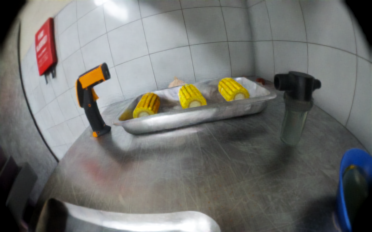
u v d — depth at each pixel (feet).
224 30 1.272
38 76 1.148
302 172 0.315
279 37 0.835
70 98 1.505
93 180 0.480
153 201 0.380
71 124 1.731
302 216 0.185
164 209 0.349
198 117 0.701
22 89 1.040
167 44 1.339
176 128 0.769
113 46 1.266
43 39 0.769
